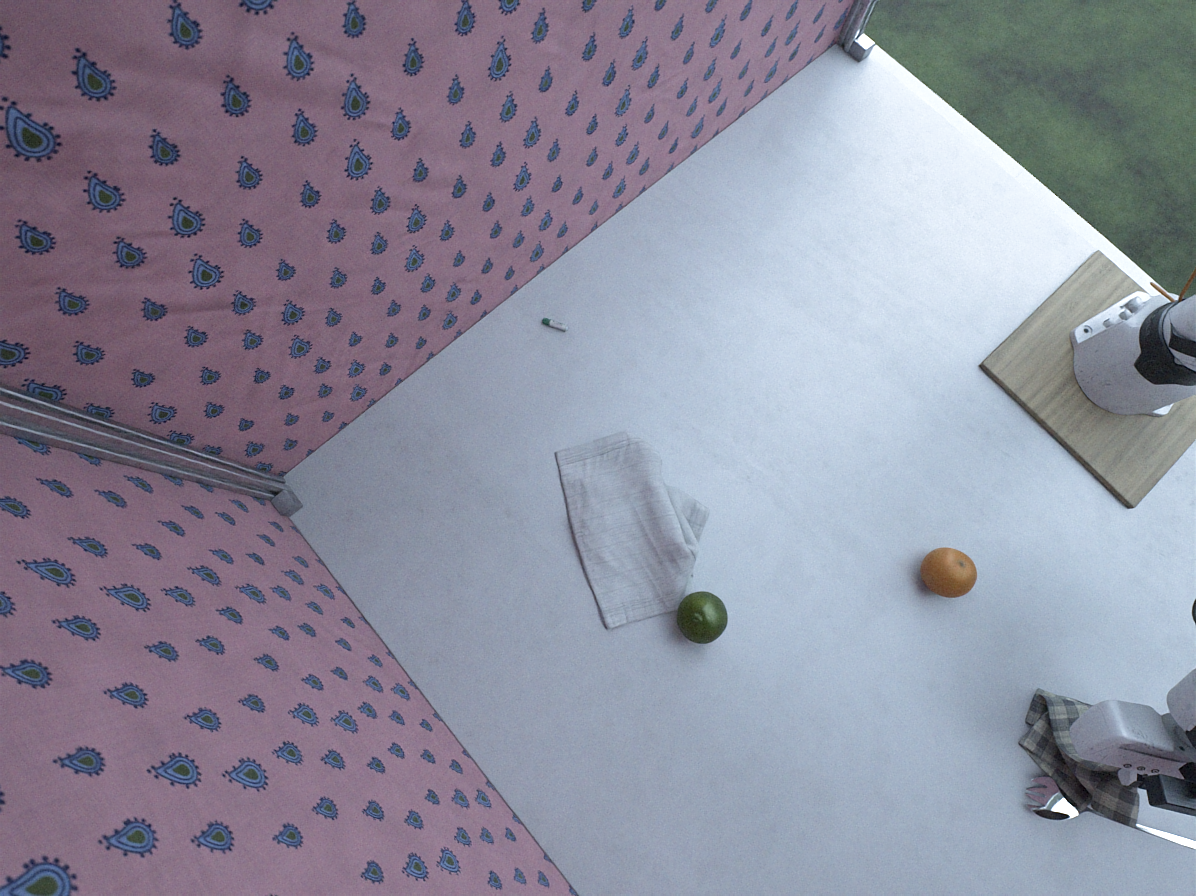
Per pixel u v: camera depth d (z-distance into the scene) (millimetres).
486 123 626
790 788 800
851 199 997
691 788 801
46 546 426
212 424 693
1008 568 861
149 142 410
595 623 850
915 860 778
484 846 660
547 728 820
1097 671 828
